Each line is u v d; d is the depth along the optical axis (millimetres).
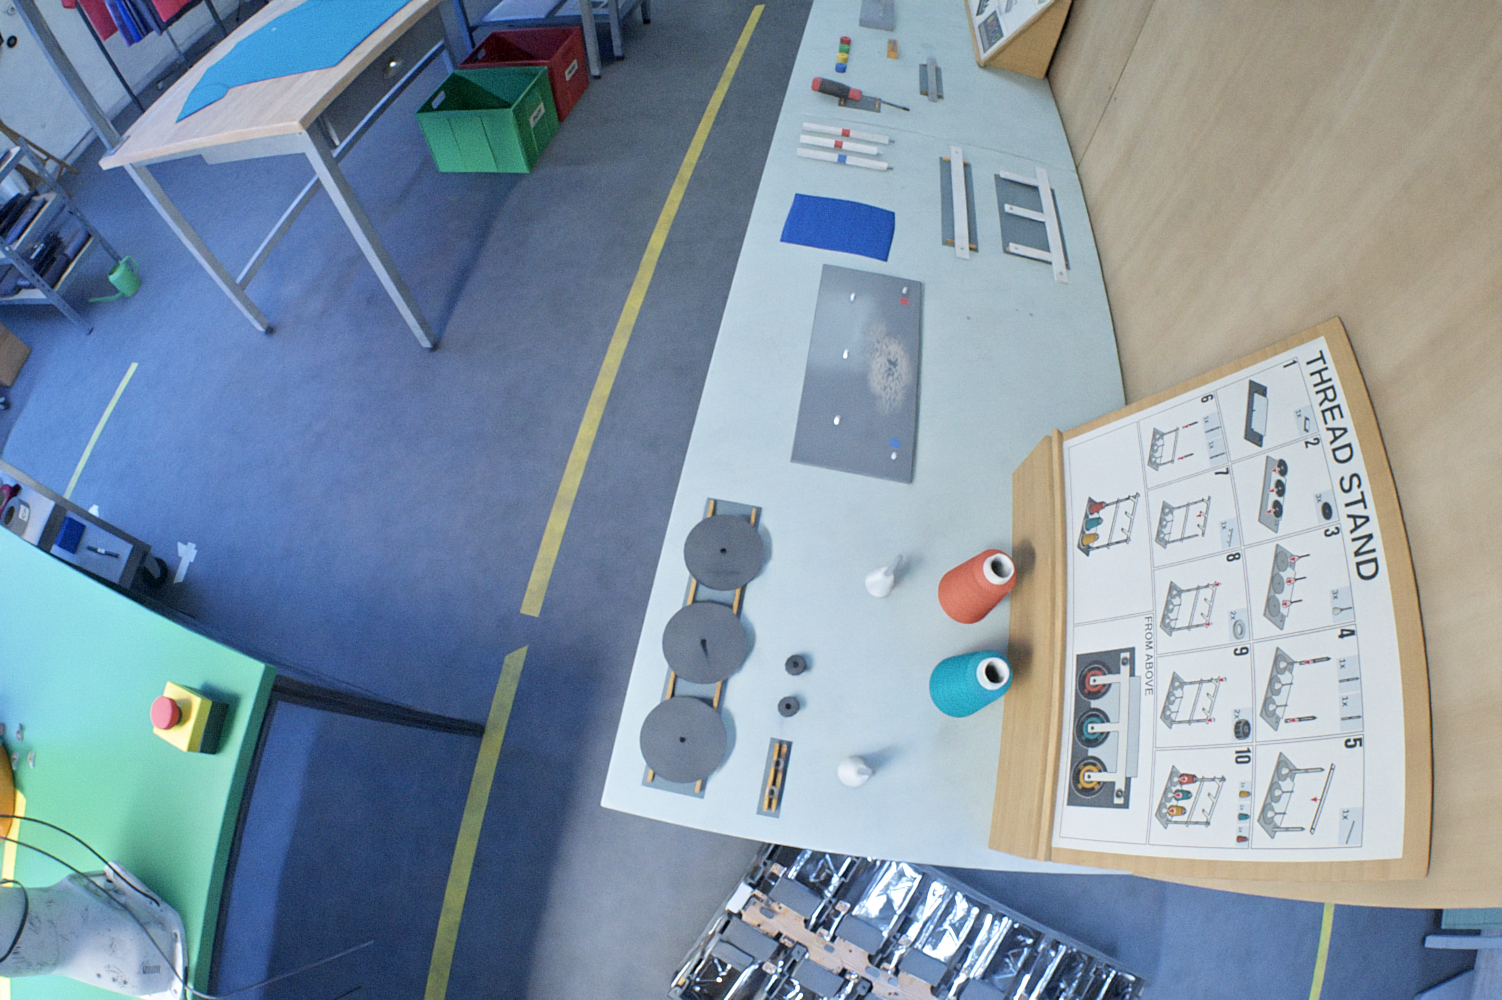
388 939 1134
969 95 1118
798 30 2707
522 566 1527
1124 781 433
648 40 2656
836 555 698
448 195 2143
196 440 1696
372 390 1758
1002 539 705
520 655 1433
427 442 1678
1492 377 222
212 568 1509
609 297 1892
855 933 1051
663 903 1203
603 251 1980
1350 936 1011
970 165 1002
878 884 1102
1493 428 222
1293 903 1093
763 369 804
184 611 1451
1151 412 538
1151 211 745
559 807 1288
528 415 1711
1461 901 164
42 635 615
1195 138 617
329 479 1631
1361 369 361
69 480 1638
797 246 900
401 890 1187
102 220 2357
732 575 678
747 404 781
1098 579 535
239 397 1764
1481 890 152
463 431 1692
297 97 1022
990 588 579
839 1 1316
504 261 1972
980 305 857
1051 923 1154
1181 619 444
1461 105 204
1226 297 567
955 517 717
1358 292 361
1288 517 383
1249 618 389
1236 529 423
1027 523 664
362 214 1315
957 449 755
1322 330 385
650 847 1256
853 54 1178
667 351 1800
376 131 2396
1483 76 170
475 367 1785
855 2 1316
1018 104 1115
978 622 664
